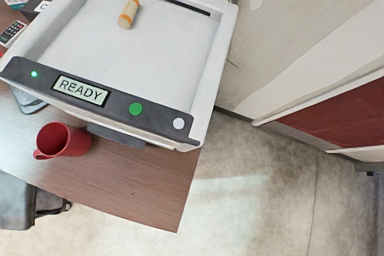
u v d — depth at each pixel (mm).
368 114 690
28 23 433
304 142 1394
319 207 1237
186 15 303
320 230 1177
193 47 282
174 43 276
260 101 936
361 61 445
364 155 1210
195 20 304
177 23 292
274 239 1087
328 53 473
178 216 370
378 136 845
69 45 235
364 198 1370
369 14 313
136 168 384
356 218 1282
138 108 195
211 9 290
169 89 248
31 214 570
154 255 915
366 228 1274
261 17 444
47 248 791
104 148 381
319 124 976
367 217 1313
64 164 350
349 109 715
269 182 1214
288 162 1301
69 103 190
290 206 1189
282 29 458
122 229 925
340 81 565
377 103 591
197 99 221
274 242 1080
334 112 788
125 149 391
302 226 1158
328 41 433
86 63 233
